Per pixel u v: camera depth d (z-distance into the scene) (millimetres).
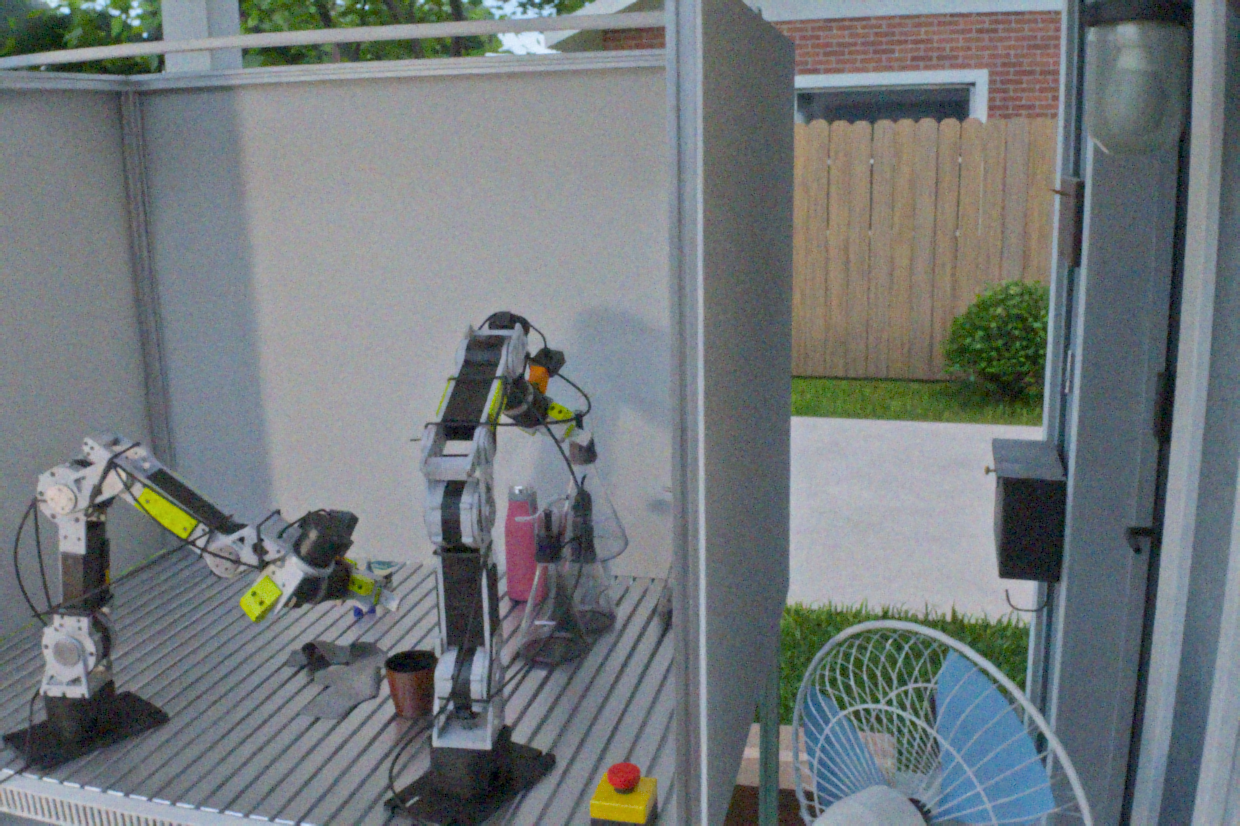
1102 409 2167
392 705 1729
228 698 1762
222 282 2307
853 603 4110
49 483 1539
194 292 2328
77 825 1486
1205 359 1174
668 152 1132
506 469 2239
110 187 2236
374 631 1998
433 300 2201
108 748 1624
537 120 2075
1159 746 1271
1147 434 2143
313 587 1577
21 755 1568
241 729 1665
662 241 2065
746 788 2677
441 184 2147
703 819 1282
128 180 2277
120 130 2256
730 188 1302
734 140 1319
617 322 2119
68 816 1487
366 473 2318
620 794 1379
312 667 1864
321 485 2350
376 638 1971
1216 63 1111
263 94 2197
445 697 1451
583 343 2144
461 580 1445
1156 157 2047
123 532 2310
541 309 2150
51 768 1555
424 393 2248
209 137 2245
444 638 1468
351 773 1541
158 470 1572
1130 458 2171
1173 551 1243
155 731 1674
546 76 2054
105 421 2247
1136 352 2128
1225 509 1085
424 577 2248
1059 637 2330
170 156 2275
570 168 2079
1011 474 2364
